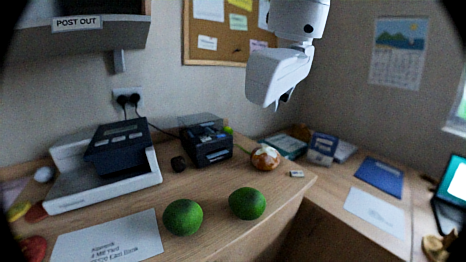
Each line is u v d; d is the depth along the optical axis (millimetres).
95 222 216
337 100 945
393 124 663
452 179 300
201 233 236
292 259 637
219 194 332
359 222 357
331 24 819
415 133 563
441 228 236
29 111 268
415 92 529
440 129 437
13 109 231
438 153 465
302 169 426
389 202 405
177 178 378
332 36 844
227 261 294
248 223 260
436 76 422
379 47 624
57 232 169
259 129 976
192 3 473
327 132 1064
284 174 405
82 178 268
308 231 528
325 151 642
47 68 275
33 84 259
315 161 690
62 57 295
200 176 392
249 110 865
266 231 362
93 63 363
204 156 410
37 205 198
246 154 511
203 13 513
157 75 513
